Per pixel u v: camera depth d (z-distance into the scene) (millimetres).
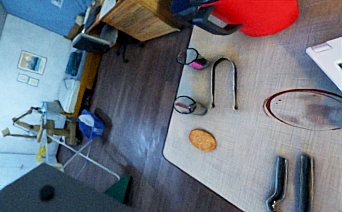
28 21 3227
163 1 1035
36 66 3362
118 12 1092
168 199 897
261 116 238
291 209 192
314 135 190
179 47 1109
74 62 2526
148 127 1191
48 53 3456
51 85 3544
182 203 820
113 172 1369
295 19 227
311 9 219
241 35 291
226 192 253
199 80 345
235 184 245
